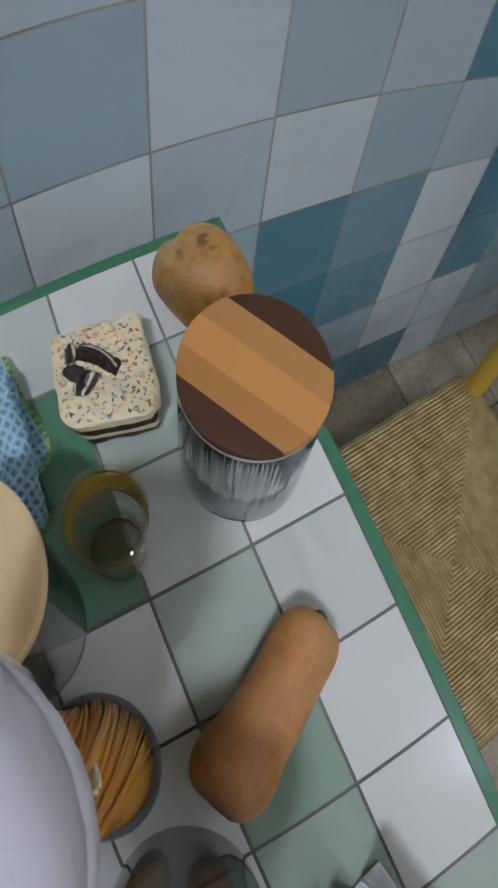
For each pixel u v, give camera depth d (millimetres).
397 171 752
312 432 328
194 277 414
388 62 573
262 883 330
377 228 851
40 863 76
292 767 360
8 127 425
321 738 369
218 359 338
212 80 494
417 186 806
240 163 604
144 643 379
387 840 348
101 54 416
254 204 672
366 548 422
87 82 431
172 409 444
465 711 665
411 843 348
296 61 519
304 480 436
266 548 413
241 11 444
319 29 497
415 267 1022
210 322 346
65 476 414
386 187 772
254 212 685
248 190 647
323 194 720
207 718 366
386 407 1333
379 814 354
